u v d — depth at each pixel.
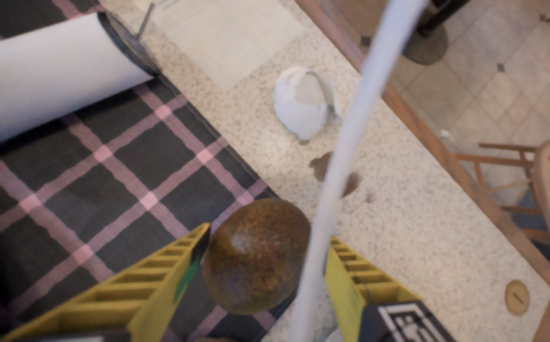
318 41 0.221
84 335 0.051
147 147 0.167
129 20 0.181
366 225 0.200
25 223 0.142
